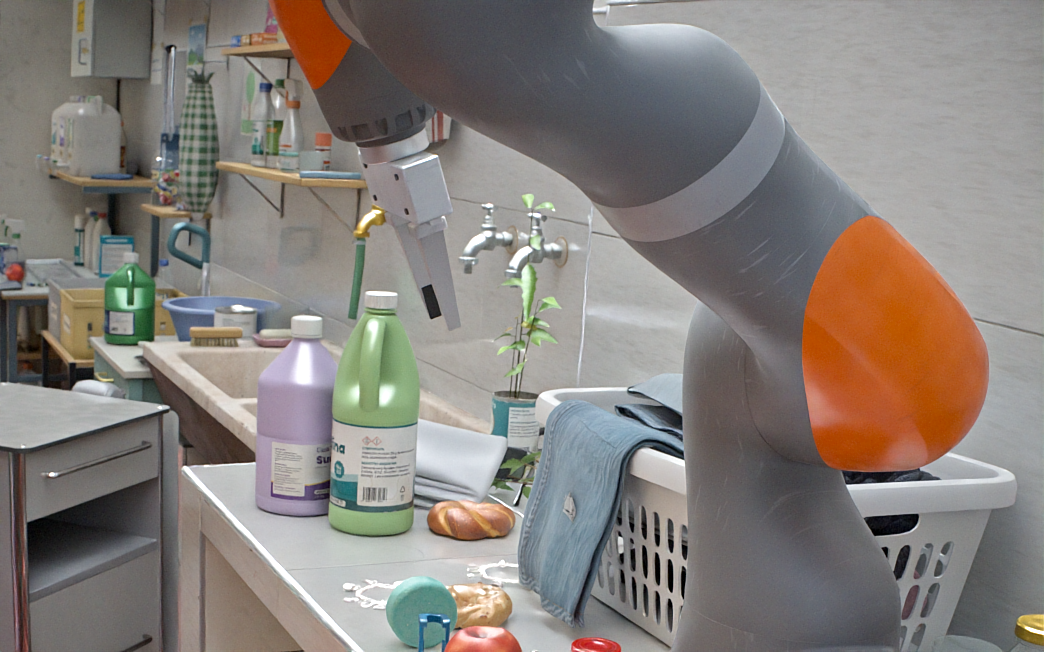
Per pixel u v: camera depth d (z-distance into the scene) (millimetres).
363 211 3455
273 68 4072
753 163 903
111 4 5467
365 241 3221
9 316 5286
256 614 2117
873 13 1662
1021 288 1492
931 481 1405
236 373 3503
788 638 1074
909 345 970
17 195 6130
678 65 867
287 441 1884
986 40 1501
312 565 1723
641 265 2184
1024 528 1515
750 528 1094
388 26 785
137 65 5587
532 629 1567
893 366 972
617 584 1618
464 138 2904
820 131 1774
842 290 951
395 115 1192
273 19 3858
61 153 5760
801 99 1802
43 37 5976
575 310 2530
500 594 1577
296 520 1901
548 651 1506
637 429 1511
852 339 961
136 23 5534
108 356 3754
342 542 1821
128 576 2802
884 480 1473
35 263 6172
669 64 864
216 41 4670
